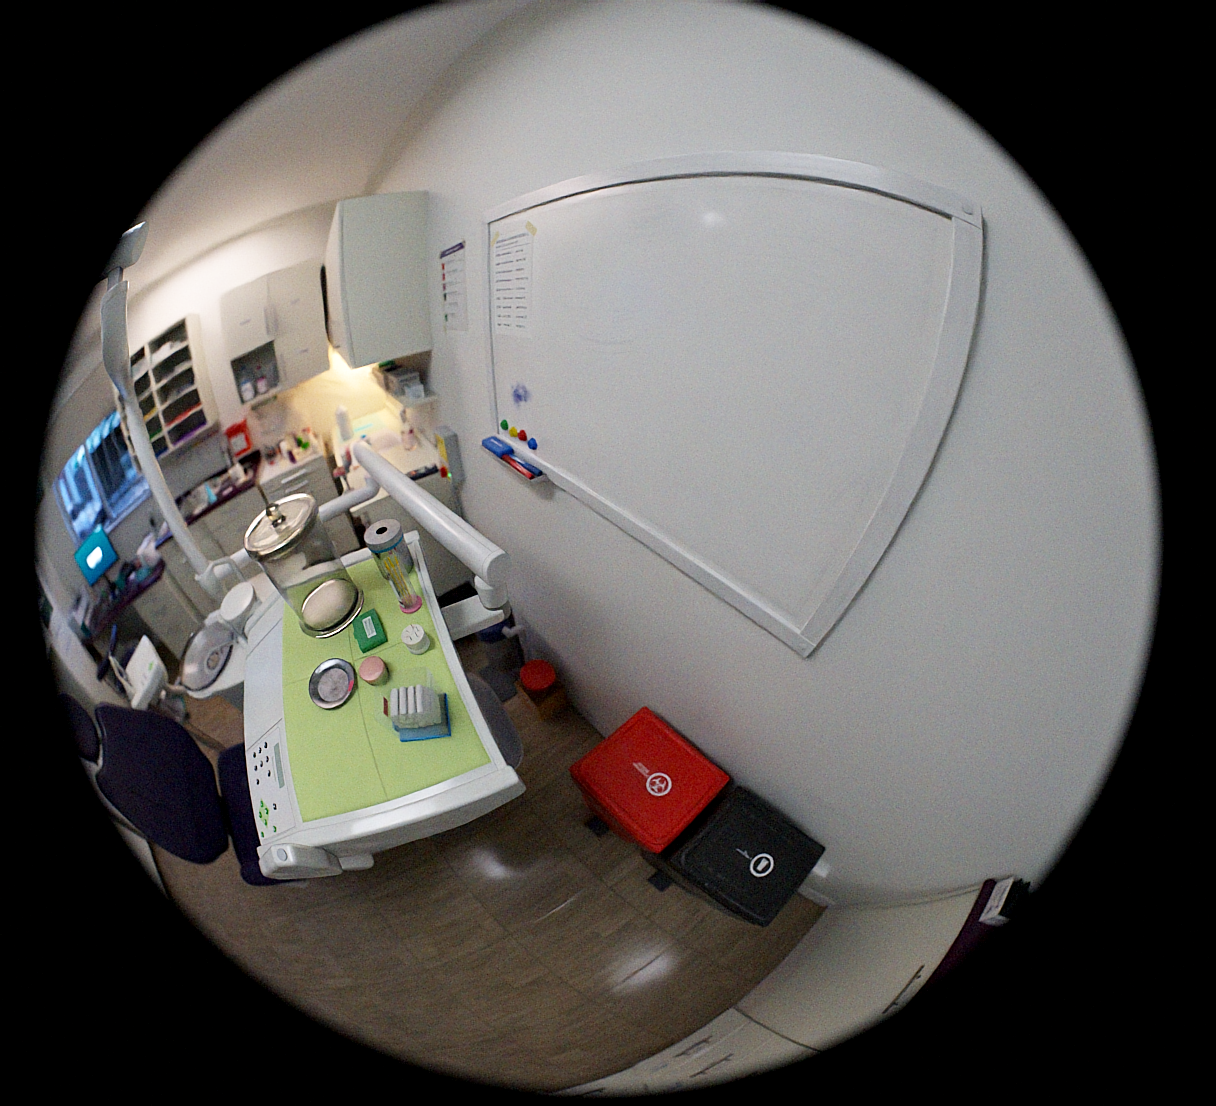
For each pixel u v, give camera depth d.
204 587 0.596
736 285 0.320
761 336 0.333
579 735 1.415
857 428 0.297
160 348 0.595
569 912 0.784
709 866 0.523
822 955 0.355
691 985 0.463
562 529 0.902
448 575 1.736
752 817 0.609
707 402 0.432
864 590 0.368
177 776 0.265
